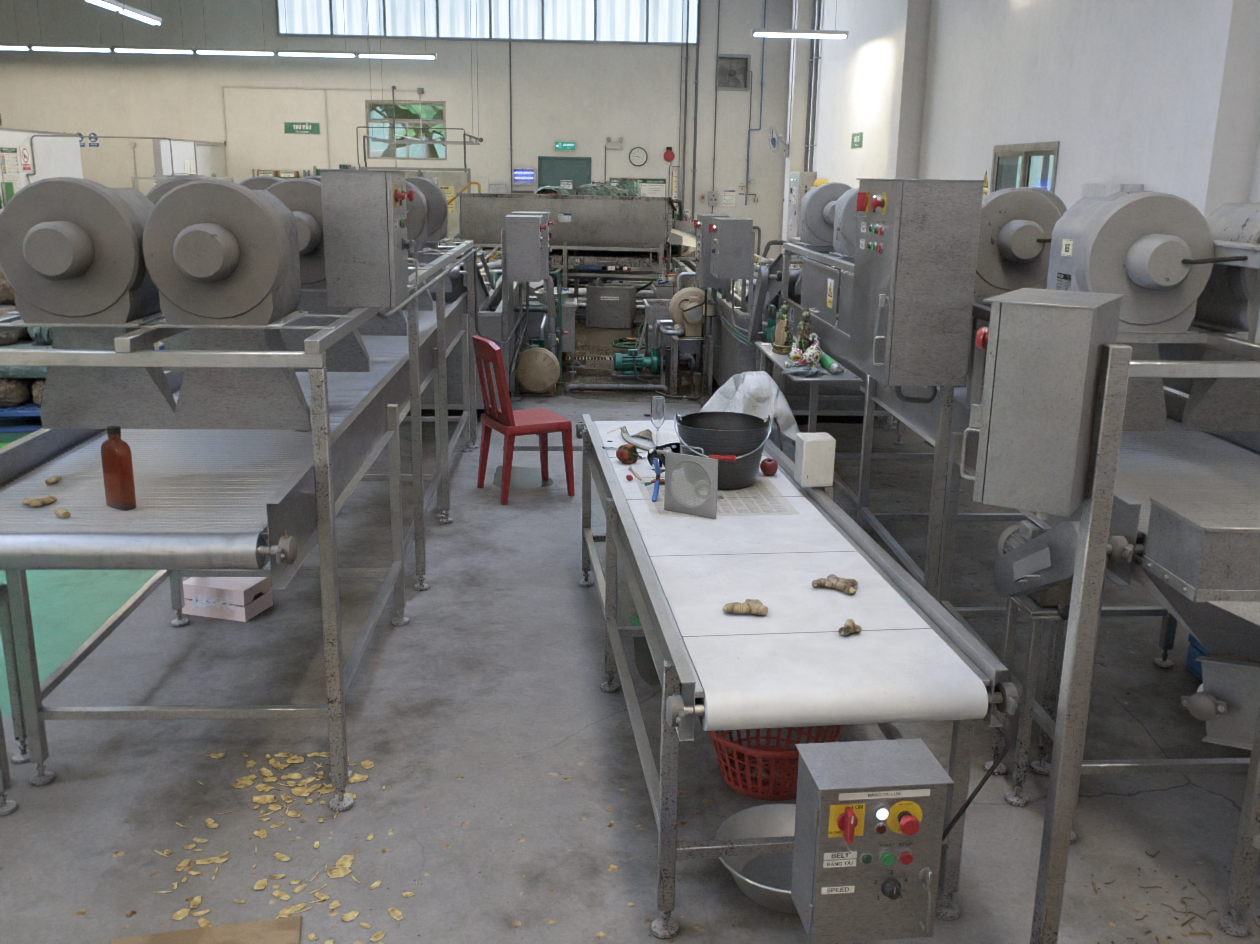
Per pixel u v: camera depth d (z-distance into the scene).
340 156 19.927
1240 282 3.213
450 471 7.043
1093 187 7.898
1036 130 9.275
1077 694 2.134
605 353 11.789
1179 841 3.209
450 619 4.713
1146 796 3.442
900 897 2.318
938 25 11.786
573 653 4.399
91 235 3.001
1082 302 1.938
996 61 10.160
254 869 3.010
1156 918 2.871
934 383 3.766
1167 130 7.224
